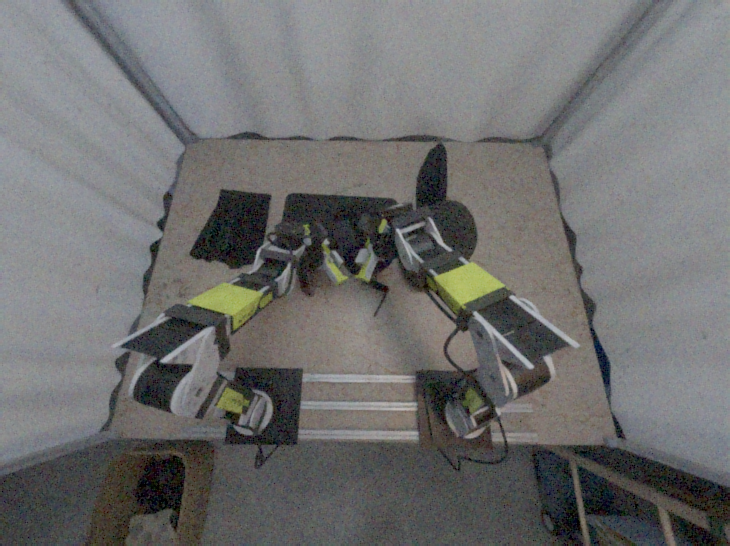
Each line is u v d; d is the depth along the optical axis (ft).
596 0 1.864
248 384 2.085
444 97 2.592
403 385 2.212
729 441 1.488
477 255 2.582
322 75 2.350
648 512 3.978
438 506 3.993
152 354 0.783
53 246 1.765
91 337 2.001
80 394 1.935
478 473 4.127
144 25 1.998
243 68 2.305
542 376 0.927
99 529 3.368
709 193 1.601
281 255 1.520
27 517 3.937
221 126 2.899
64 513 3.953
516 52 2.132
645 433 1.943
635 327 2.020
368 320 2.381
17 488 4.048
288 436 2.017
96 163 2.020
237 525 3.914
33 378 1.650
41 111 1.699
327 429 2.063
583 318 2.393
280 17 1.969
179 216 2.707
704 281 1.651
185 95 2.532
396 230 1.459
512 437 2.047
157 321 0.920
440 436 1.977
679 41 1.744
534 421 2.131
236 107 2.754
